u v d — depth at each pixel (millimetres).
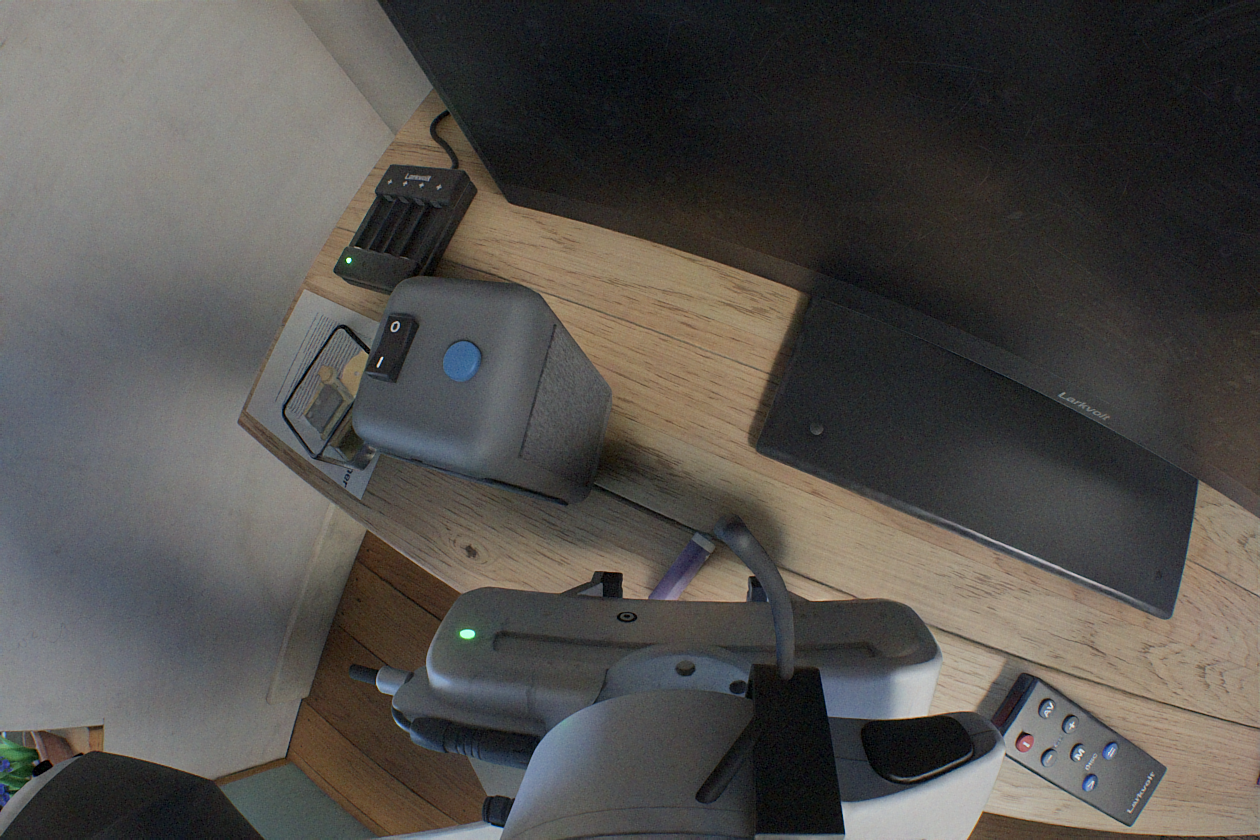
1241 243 80
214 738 607
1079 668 232
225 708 634
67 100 214
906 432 283
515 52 175
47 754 284
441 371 189
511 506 327
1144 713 207
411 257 377
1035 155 115
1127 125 84
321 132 537
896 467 279
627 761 92
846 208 188
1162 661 214
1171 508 230
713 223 245
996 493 263
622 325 347
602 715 111
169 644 511
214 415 538
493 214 392
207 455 541
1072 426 262
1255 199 65
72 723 323
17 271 230
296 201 551
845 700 142
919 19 98
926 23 98
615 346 344
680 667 170
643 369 336
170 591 509
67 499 339
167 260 407
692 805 78
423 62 198
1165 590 217
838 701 143
